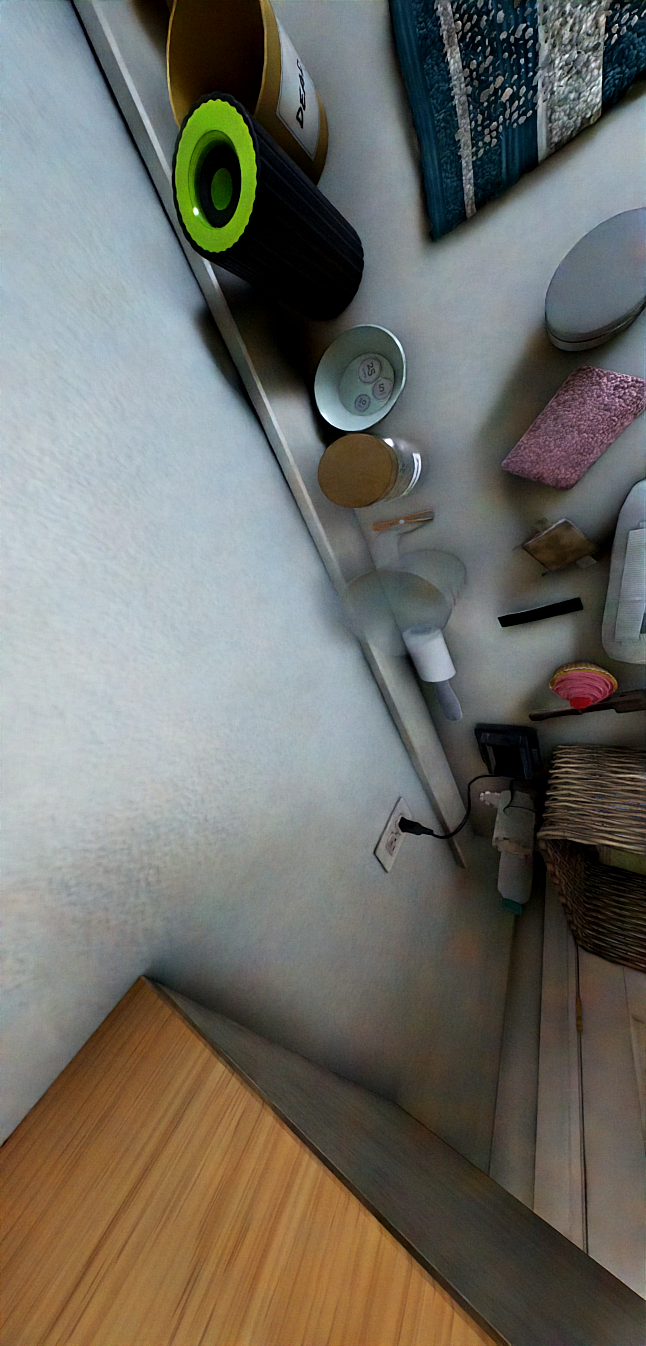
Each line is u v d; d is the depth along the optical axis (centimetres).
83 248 22.0
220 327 29.9
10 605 18.1
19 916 17.7
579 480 32.6
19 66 19.8
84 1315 12.1
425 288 29.1
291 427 34.7
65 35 21.8
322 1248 12.0
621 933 55.0
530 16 20.1
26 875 18.0
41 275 20.1
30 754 18.4
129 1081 17.5
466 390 32.1
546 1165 80.9
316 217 24.0
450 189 25.1
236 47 23.1
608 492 32.2
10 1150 16.4
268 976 30.9
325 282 28.2
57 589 19.8
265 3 19.5
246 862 29.6
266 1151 14.2
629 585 33.6
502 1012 103.5
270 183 20.5
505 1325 11.3
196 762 26.3
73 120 21.9
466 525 39.5
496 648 47.9
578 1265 27.6
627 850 35.4
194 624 26.9
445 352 31.1
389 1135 26.2
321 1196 12.9
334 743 41.2
